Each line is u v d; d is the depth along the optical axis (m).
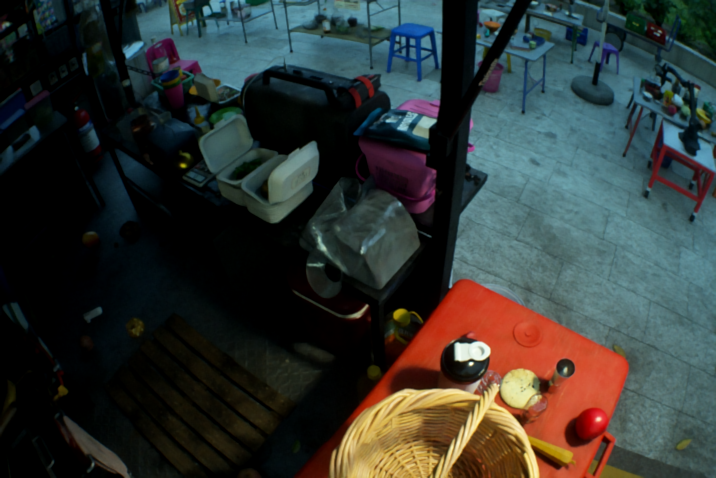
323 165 1.281
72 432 0.718
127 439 1.234
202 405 1.324
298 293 1.304
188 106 1.744
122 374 1.397
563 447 0.677
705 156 2.049
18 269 1.716
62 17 2.040
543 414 0.736
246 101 1.304
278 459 1.218
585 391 0.754
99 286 1.749
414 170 1.034
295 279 1.280
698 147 2.104
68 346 1.508
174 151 1.391
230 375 1.409
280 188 1.027
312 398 1.374
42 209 2.031
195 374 1.410
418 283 1.317
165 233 1.968
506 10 5.280
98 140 2.394
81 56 2.059
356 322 1.264
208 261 1.735
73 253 1.914
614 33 4.222
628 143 2.717
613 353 0.806
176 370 1.420
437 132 0.866
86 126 2.230
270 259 1.815
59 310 1.648
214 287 1.724
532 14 4.458
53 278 1.794
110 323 1.601
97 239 1.904
